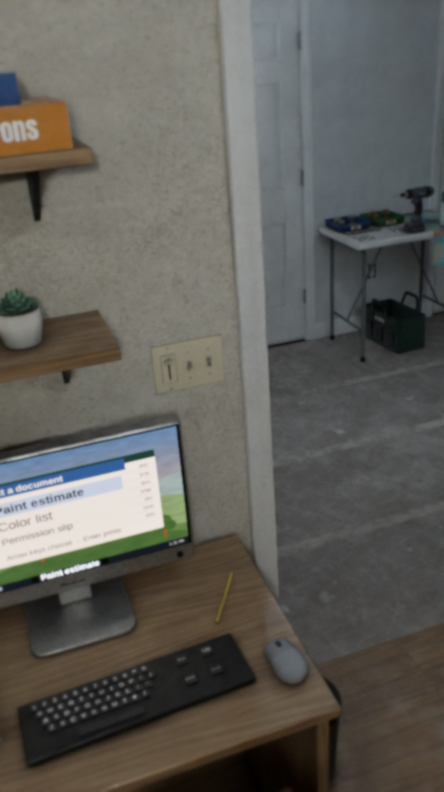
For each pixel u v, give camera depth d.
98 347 1.291
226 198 1.478
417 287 4.992
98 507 1.468
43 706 1.329
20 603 1.614
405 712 2.159
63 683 1.400
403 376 4.248
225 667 1.388
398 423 3.744
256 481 1.771
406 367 4.358
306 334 4.841
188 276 1.518
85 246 1.423
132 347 1.541
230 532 1.828
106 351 1.279
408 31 4.252
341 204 4.554
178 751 1.248
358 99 4.317
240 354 1.624
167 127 1.384
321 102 4.250
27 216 1.365
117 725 1.285
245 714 1.307
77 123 1.329
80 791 1.193
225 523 1.812
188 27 1.326
